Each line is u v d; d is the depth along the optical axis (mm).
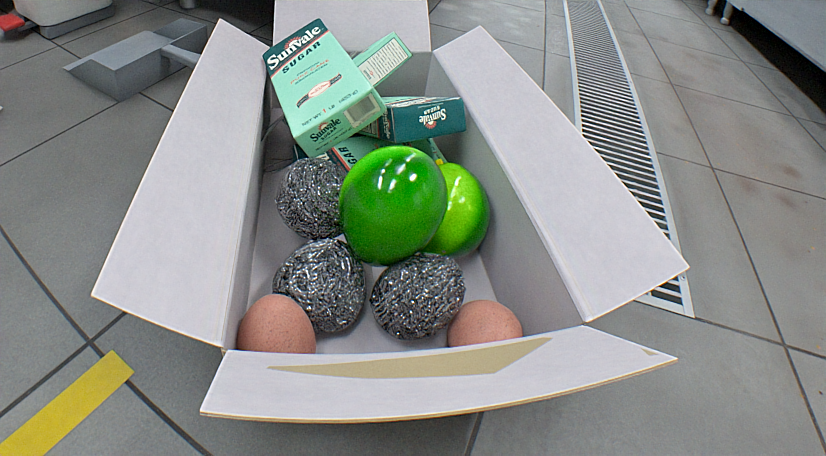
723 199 358
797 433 130
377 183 283
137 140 537
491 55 480
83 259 349
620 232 219
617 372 119
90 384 235
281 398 138
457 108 412
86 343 268
